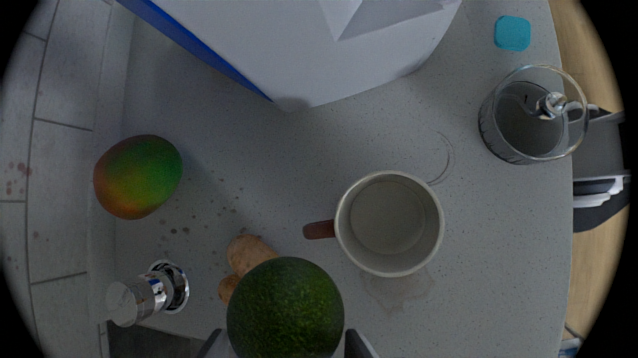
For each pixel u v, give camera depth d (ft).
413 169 0.974
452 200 0.933
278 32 0.577
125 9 1.317
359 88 0.988
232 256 1.006
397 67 0.881
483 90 0.927
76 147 1.131
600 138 1.279
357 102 1.041
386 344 0.955
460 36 0.957
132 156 0.993
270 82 0.816
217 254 1.154
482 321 0.878
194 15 0.488
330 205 1.042
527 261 0.854
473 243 0.906
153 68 1.317
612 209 2.516
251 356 0.432
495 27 0.909
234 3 0.472
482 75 0.930
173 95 1.270
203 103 1.221
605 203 2.548
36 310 0.907
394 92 1.008
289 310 0.430
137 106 1.327
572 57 3.180
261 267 0.515
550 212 0.845
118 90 1.318
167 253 1.221
